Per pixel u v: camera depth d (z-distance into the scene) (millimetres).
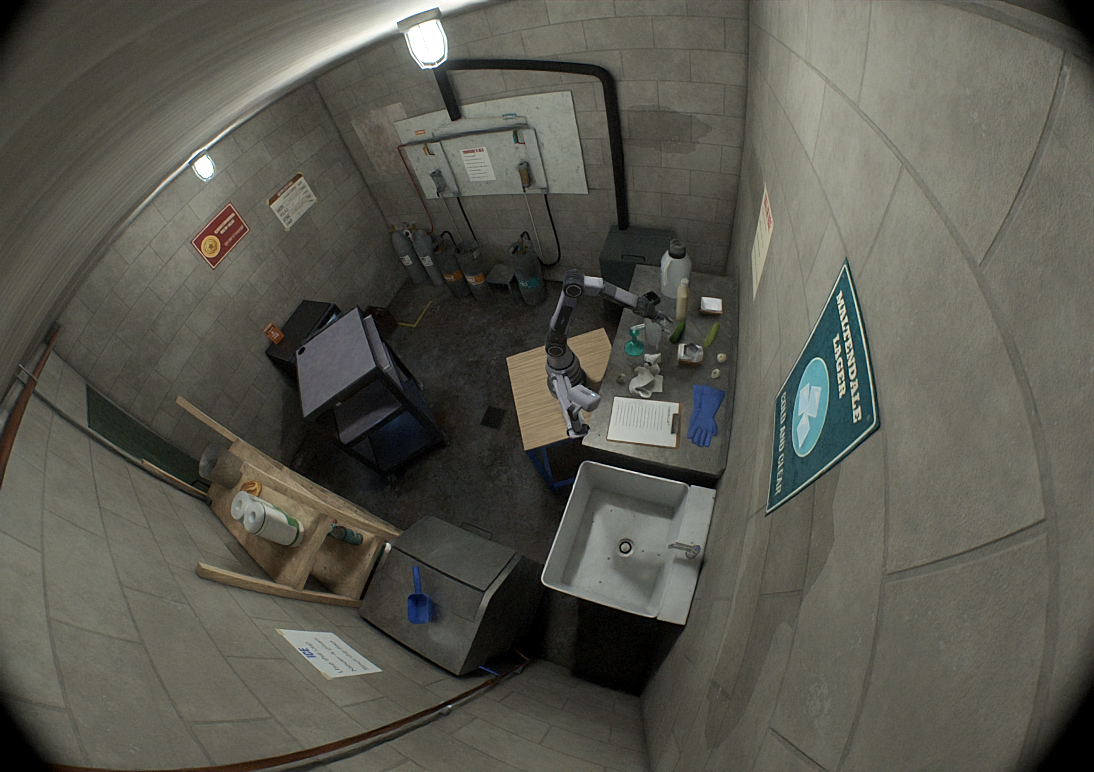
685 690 741
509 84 2039
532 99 2078
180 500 1072
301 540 1130
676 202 2390
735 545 843
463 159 2666
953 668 88
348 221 3151
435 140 2537
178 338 1831
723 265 2662
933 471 196
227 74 195
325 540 1503
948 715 67
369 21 399
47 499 295
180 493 1142
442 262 3324
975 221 151
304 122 2357
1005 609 69
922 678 111
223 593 693
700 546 1264
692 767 417
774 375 856
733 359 1553
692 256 2720
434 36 688
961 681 74
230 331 2250
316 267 2937
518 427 2725
